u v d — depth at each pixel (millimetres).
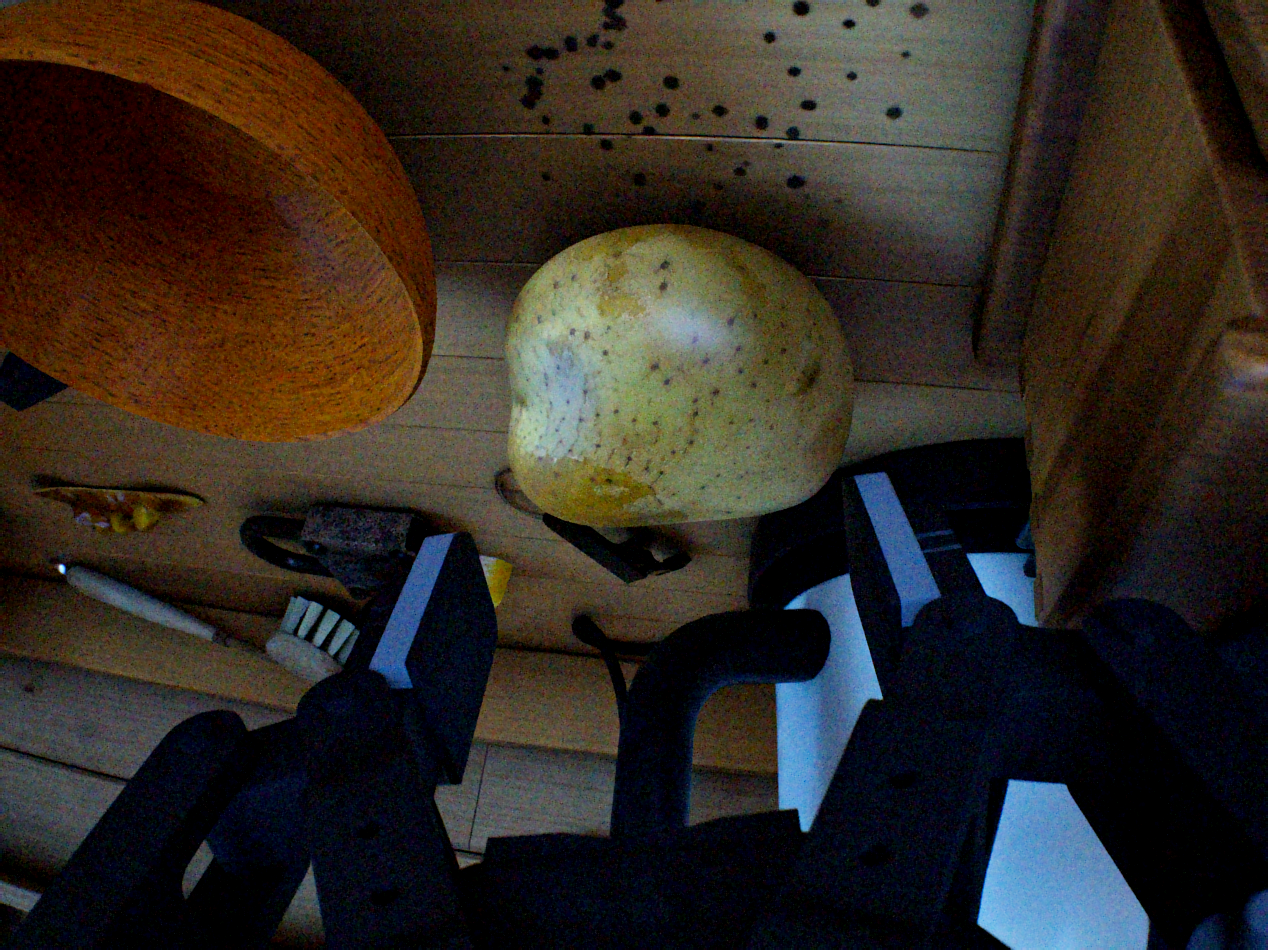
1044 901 227
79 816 528
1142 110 122
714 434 195
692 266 191
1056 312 178
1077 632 105
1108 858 231
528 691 520
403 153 208
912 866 70
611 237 200
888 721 86
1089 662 96
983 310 213
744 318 191
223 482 391
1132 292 129
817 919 65
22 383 248
